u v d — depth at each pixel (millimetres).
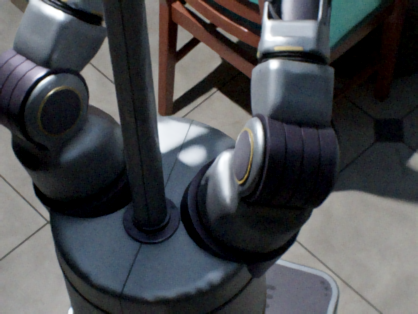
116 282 1898
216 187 1837
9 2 3483
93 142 1890
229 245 1889
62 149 1881
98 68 3337
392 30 2955
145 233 1934
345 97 3238
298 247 3003
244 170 1753
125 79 1598
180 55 3095
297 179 1732
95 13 1823
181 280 1894
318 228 3028
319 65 1769
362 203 3060
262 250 1892
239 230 1841
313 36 1770
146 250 1926
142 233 1935
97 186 1934
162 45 3008
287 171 1725
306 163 1730
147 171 1787
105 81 3311
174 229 1936
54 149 1872
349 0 2795
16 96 1809
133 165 1779
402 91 3238
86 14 1819
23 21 1853
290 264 2664
